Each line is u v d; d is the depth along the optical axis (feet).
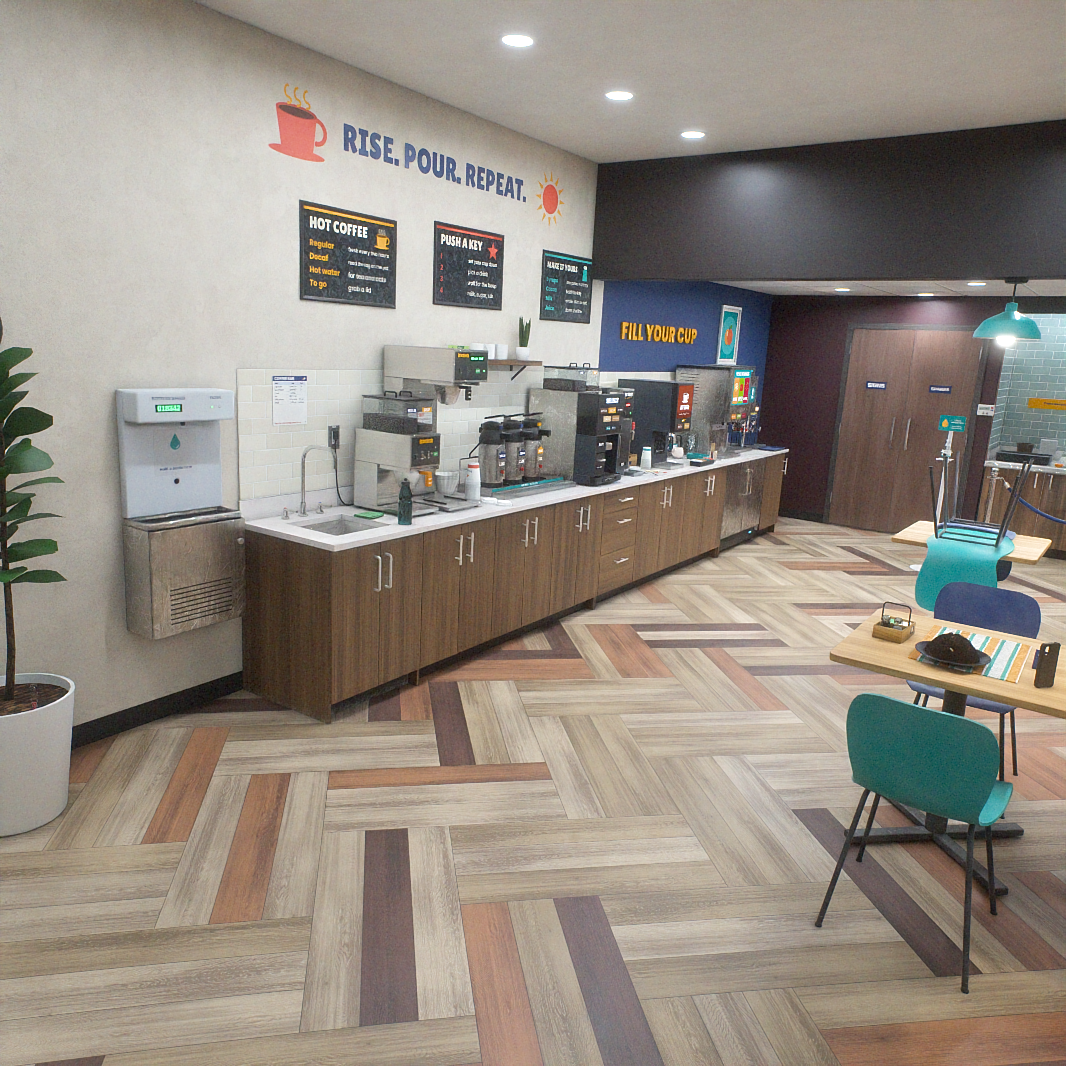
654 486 20.855
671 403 21.639
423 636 14.530
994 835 11.002
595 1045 7.435
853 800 11.728
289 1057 7.169
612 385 22.550
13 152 10.268
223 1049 7.223
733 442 30.183
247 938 8.497
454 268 16.790
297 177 13.515
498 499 16.657
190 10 11.739
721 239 18.907
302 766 11.820
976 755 7.987
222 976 8.002
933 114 15.168
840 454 30.382
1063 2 10.436
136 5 11.161
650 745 12.975
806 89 14.026
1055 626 20.169
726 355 28.337
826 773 12.433
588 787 11.650
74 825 10.244
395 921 8.827
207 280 12.525
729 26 11.500
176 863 9.607
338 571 12.670
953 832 10.895
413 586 14.108
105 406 11.599
